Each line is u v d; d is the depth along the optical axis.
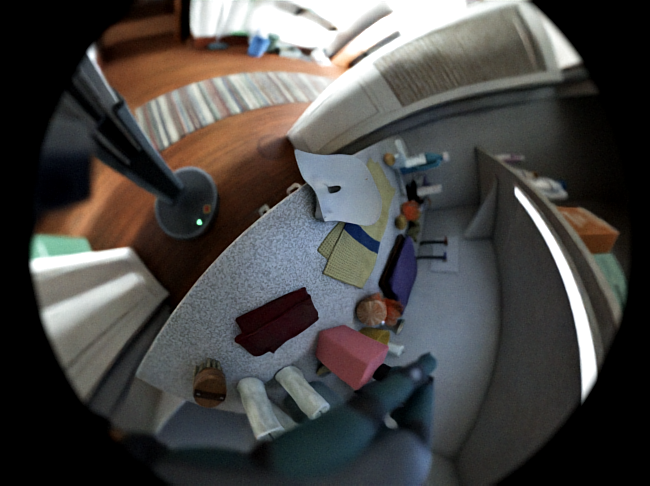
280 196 1.086
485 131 0.298
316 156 0.231
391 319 0.315
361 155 0.344
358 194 0.265
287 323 0.169
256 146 0.916
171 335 0.059
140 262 0.270
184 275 0.539
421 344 0.333
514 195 0.162
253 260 0.164
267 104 0.915
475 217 0.439
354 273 0.297
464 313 0.306
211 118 0.585
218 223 0.750
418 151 0.706
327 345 0.199
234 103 0.688
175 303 0.442
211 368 0.072
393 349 0.301
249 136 0.861
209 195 0.558
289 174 1.140
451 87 0.231
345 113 0.684
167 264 0.451
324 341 0.208
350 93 0.558
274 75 0.883
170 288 0.439
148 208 0.344
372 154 0.388
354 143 0.908
